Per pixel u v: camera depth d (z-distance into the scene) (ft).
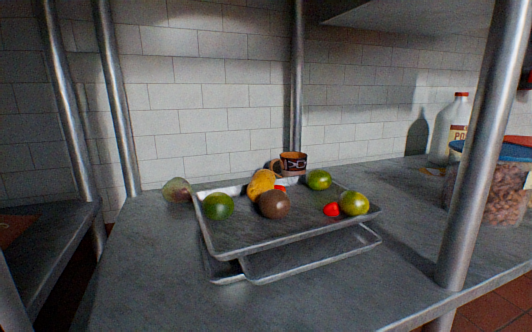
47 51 1.840
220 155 2.794
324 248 1.438
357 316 1.113
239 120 2.769
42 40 1.826
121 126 2.128
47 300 2.033
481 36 3.865
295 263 1.313
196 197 1.810
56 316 1.891
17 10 1.865
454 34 3.638
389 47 3.264
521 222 1.900
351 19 2.307
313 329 1.051
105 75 2.005
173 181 2.096
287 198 1.527
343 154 3.450
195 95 2.526
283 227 1.502
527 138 2.288
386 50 3.259
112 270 1.381
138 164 2.496
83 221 1.886
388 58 3.305
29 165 2.162
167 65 2.360
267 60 2.707
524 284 2.230
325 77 3.028
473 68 3.991
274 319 1.097
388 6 1.929
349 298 1.209
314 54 2.894
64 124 1.999
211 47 2.463
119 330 1.039
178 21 2.298
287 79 2.852
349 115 3.313
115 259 1.470
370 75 3.269
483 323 1.860
